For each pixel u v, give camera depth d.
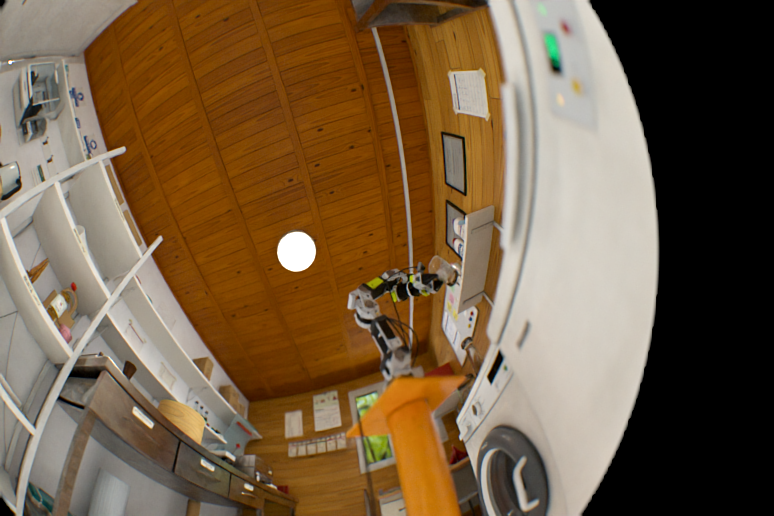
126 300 1.309
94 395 0.436
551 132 0.149
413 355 2.431
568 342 0.155
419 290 0.848
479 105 0.752
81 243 0.705
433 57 0.941
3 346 0.297
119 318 1.228
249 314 2.056
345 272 1.881
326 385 2.579
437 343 2.049
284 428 2.292
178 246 1.739
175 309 1.901
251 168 1.503
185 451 0.724
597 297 0.094
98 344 0.985
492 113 0.683
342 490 1.552
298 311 2.049
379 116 1.357
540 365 0.228
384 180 1.539
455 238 1.250
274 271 1.860
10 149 0.396
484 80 0.642
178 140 1.382
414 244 1.784
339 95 1.303
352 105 1.330
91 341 0.901
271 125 1.383
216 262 1.812
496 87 0.587
